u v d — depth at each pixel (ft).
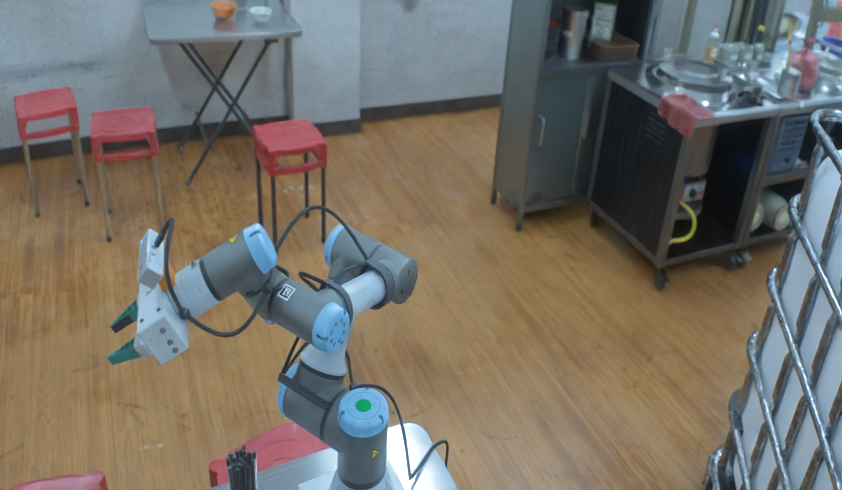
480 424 8.533
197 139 14.239
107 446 7.774
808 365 5.804
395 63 15.513
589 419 8.769
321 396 4.045
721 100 10.421
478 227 12.356
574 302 10.763
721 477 7.627
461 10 15.708
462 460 8.059
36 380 8.459
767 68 12.212
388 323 9.954
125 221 11.539
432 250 11.614
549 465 8.114
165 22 11.793
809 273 6.048
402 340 9.678
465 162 14.465
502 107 12.287
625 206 11.574
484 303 10.537
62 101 11.229
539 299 10.746
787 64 11.435
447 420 8.539
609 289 11.134
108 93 13.142
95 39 12.655
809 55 11.254
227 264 3.269
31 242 10.815
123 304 9.809
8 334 9.063
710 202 12.219
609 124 11.694
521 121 11.784
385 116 15.911
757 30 17.551
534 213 12.945
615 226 11.861
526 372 9.368
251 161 13.660
